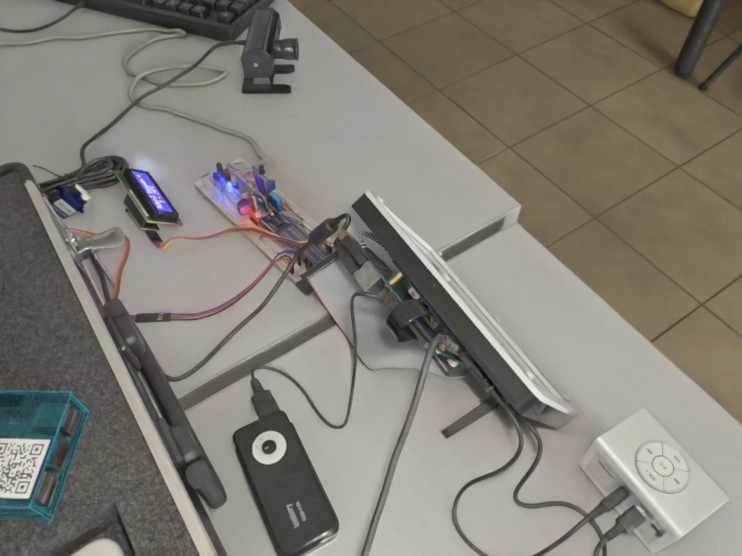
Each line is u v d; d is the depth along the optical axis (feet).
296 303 1.625
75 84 2.237
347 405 1.443
